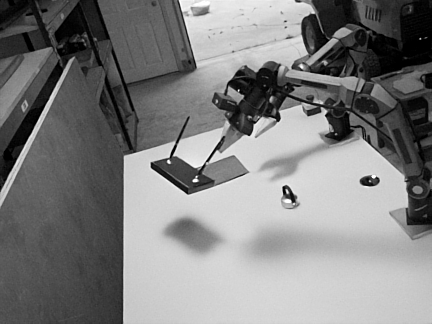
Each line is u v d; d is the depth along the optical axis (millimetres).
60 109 2095
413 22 4004
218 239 1472
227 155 1944
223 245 1442
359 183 1589
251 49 6405
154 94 5560
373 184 1568
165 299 1288
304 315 1149
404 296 1141
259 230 1472
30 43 3506
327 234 1394
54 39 4489
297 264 1308
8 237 1274
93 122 2566
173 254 1450
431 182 3034
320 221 1453
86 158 2210
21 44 3532
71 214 1776
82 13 3496
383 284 1187
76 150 2108
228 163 1874
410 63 4869
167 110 5030
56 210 1653
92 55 3893
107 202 2286
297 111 2188
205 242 1472
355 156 1745
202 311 1224
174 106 5094
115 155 2786
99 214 2101
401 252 1272
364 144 1808
